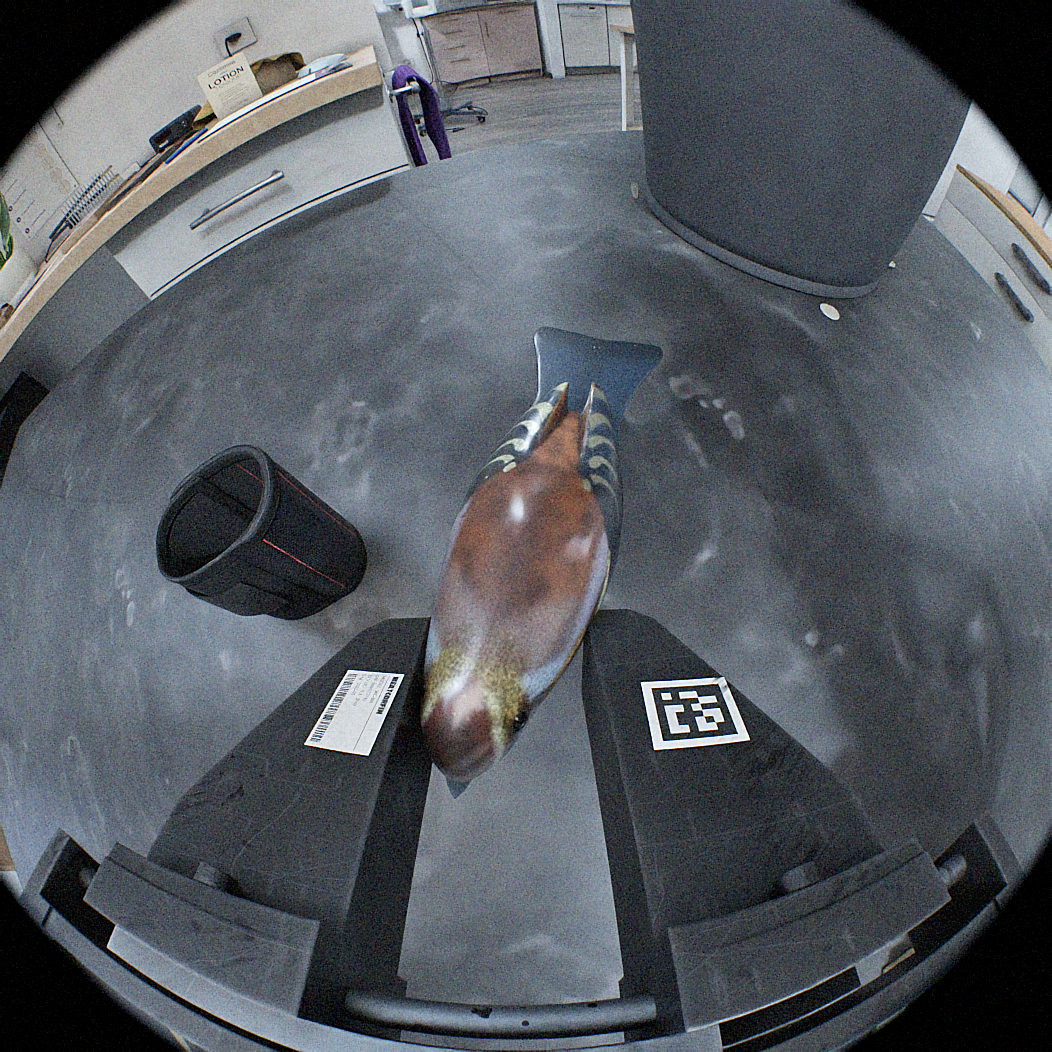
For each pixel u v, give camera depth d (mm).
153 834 177
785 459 218
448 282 302
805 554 198
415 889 163
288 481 166
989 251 475
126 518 272
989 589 165
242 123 316
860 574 189
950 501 191
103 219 316
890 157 120
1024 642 143
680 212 273
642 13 133
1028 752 111
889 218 167
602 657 80
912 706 157
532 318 276
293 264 355
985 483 189
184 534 166
